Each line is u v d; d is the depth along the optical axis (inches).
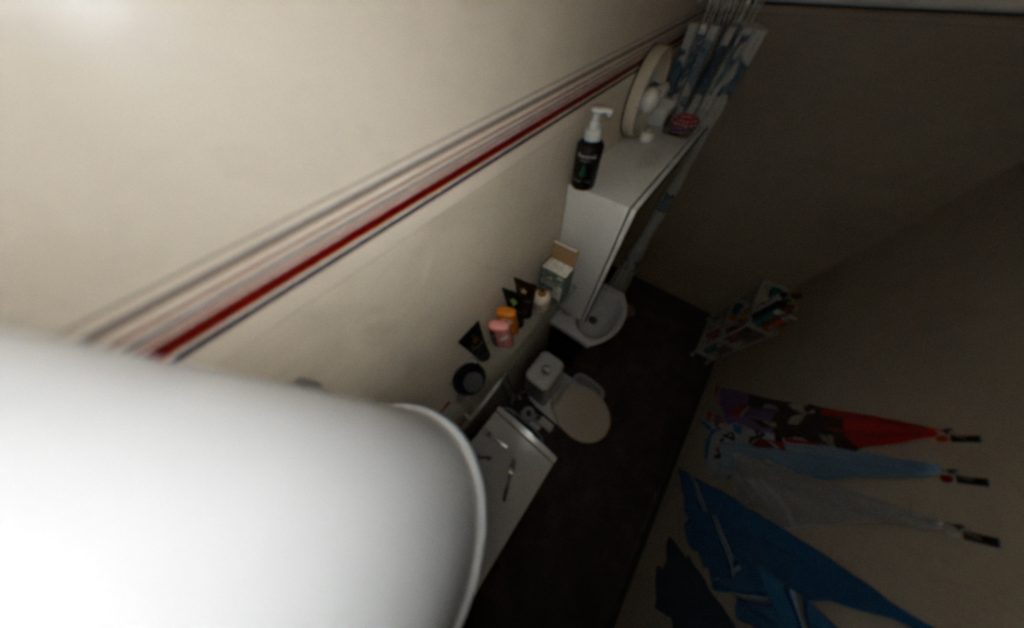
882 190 46.41
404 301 15.22
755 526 35.54
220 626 2.63
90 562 2.14
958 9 18.51
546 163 19.56
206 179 6.62
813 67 41.85
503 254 22.04
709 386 75.64
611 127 25.75
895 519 24.92
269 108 6.82
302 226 8.91
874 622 23.46
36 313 5.72
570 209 26.92
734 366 70.18
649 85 27.20
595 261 30.38
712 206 66.48
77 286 5.95
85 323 6.33
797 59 42.28
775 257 65.53
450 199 13.71
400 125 9.68
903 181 44.21
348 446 5.99
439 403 29.41
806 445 36.95
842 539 28.87
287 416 5.21
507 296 26.01
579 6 13.59
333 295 11.30
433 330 19.64
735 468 45.75
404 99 9.30
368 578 4.63
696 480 50.75
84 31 4.57
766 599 30.06
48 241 5.37
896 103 39.40
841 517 29.27
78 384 2.96
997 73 33.29
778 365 55.07
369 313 13.54
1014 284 29.00
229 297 8.36
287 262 9.15
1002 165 37.50
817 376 44.73
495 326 24.31
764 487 37.88
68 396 2.78
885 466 28.02
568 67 15.55
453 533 8.91
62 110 4.78
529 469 42.18
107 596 2.13
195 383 4.31
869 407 34.54
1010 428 23.27
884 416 32.40
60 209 5.29
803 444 37.37
